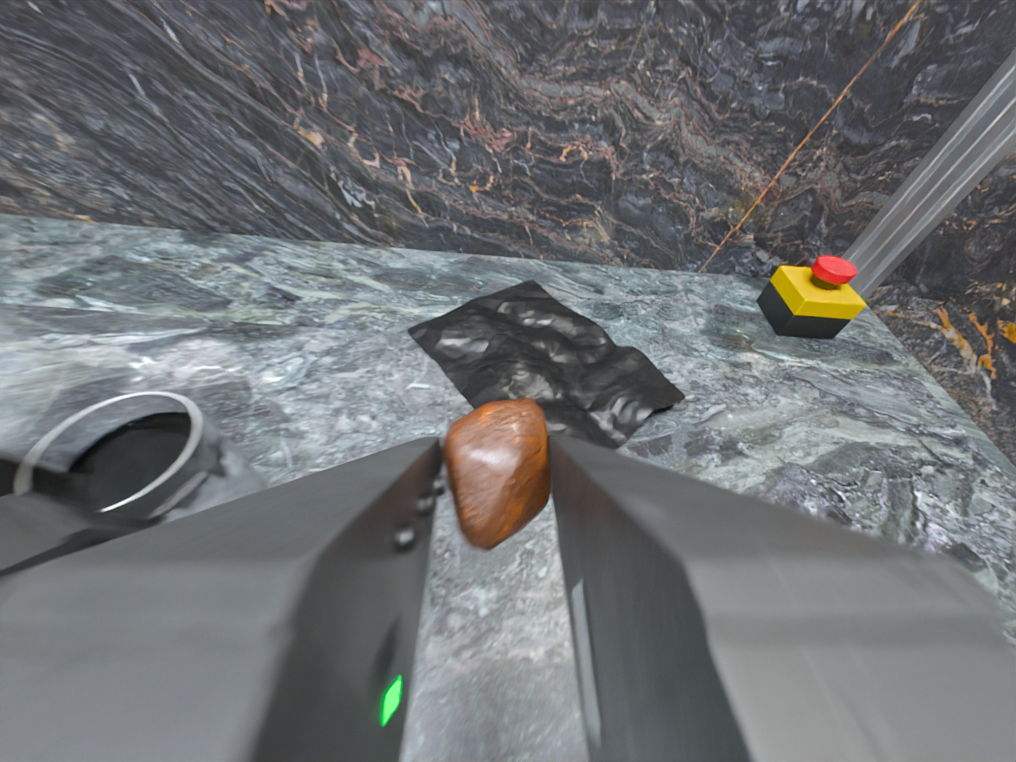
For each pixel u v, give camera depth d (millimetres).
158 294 446
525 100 405
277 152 455
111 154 466
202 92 414
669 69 381
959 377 413
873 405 402
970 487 345
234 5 361
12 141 461
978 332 400
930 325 444
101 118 437
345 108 418
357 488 61
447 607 259
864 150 426
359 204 496
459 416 360
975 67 371
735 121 411
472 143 438
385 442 337
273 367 384
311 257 513
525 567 278
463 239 526
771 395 402
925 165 426
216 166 470
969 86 382
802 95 392
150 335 402
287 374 379
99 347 387
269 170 470
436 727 220
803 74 380
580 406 372
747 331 470
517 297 473
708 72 381
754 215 484
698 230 502
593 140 430
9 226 514
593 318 468
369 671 53
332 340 413
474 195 481
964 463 362
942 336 431
